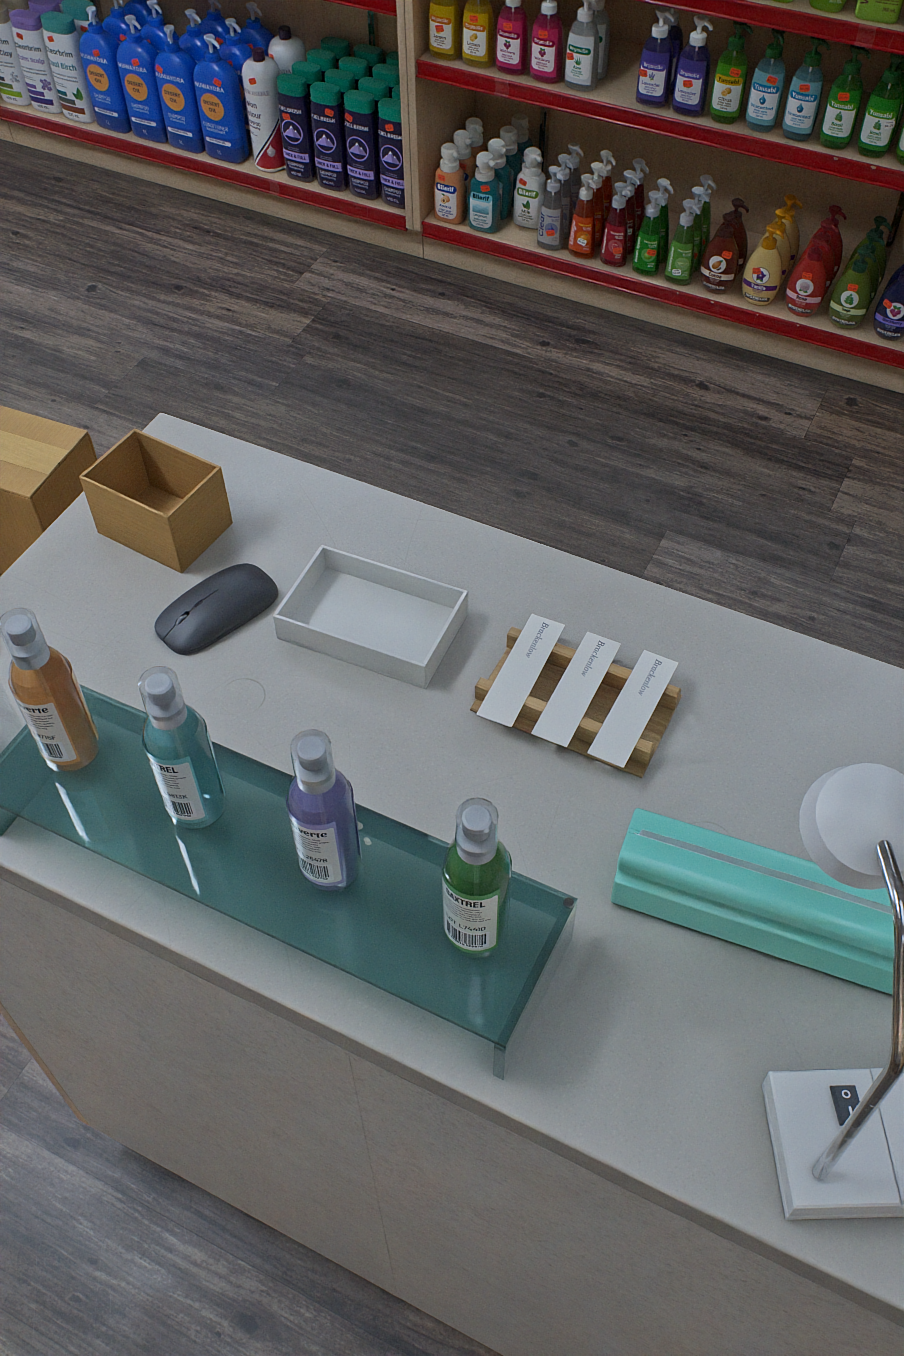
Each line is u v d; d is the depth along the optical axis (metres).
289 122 2.835
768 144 2.339
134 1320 1.561
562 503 2.445
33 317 2.840
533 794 0.968
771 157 2.355
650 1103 0.819
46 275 2.940
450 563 1.120
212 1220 1.632
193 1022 1.010
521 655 1.021
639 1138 0.805
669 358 2.717
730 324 2.706
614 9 2.578
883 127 2.240
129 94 2.991
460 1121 0.874
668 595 1.093
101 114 3.077
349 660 1.048
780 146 2.331
